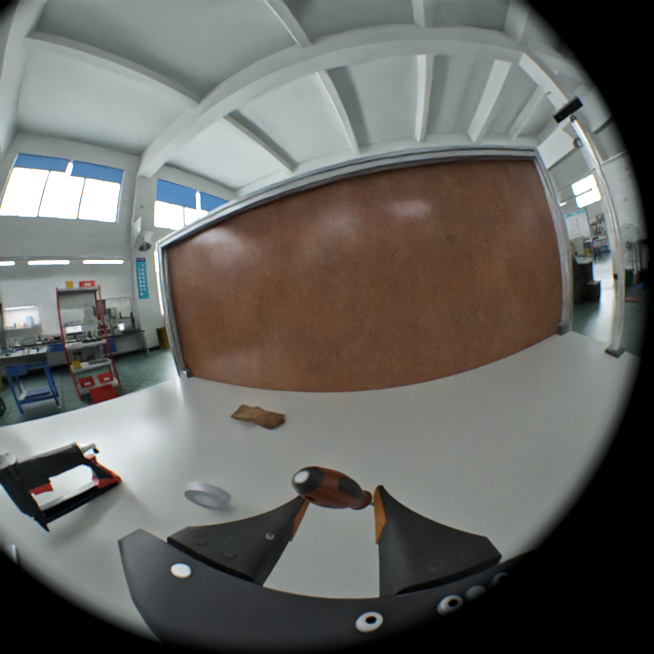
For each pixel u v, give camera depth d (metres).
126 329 4.812
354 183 0.513
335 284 0.557
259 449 0.337
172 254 0.896
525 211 0.199
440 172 0.372
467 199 0.336
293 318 0.619
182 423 0.449
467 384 0.286
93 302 2.605
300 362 0.610
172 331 0.872
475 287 0.343
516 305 0.247
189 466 0.266
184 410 0.532
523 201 0.197
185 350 0.877
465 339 0.355
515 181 0.203
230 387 0.720
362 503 0.057
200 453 0.318
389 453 0.223
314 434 0.365
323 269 0.572
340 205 0.539
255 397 0.617
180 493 0.179
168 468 0.246
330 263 0.562
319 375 0.580
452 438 0.167
